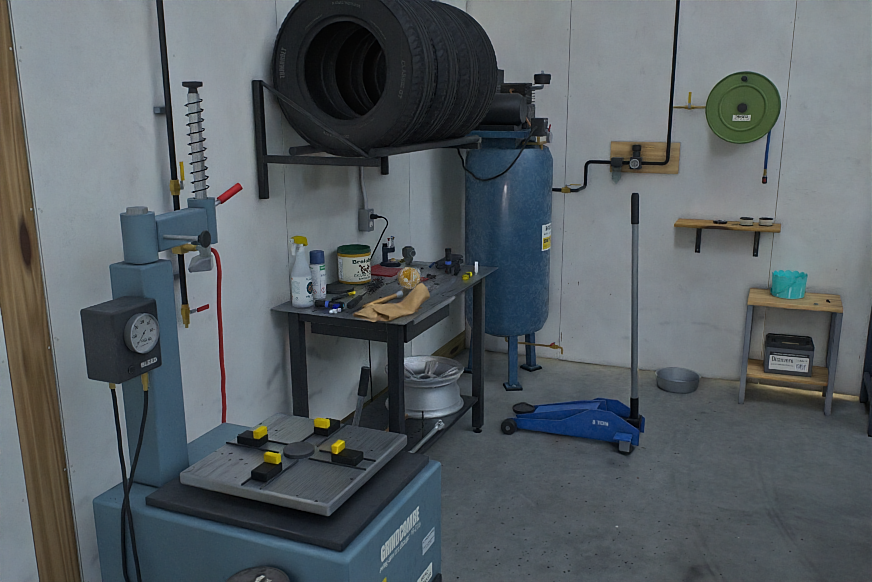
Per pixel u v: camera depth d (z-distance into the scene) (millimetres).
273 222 3267
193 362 2887
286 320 3422
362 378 2831
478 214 4573
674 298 4880
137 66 2508
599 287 5046
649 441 4043
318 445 2345
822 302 4338
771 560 3009
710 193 4661
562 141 4926
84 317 2037
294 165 3369
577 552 3066
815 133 4380
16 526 2250
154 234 2190
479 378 4072
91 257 2409
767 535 3179
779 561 3002
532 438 4084
